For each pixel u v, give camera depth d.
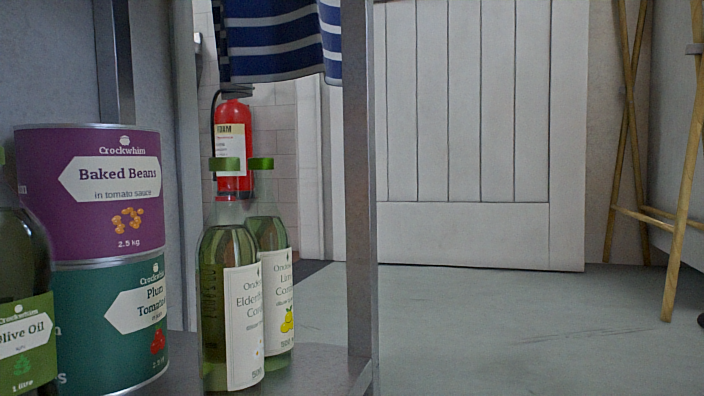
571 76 1.456
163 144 0.872
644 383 0.769
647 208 1.482
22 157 0.529
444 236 1.605
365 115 0.609
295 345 0.682
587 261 1.656
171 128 0.893
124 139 0.543
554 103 1.475
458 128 1.577
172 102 0.896
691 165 1.003
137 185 0.558
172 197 0.895
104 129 0.529
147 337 0.572
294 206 1.974
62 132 0.514
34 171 0.521
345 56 0.611
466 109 1.565
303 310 1.174
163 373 0.602
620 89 1.564
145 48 0.830
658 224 1.130
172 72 0.890
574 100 1.459
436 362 0.855
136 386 0.561
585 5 1.432
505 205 1.540
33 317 0.399
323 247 1.780
